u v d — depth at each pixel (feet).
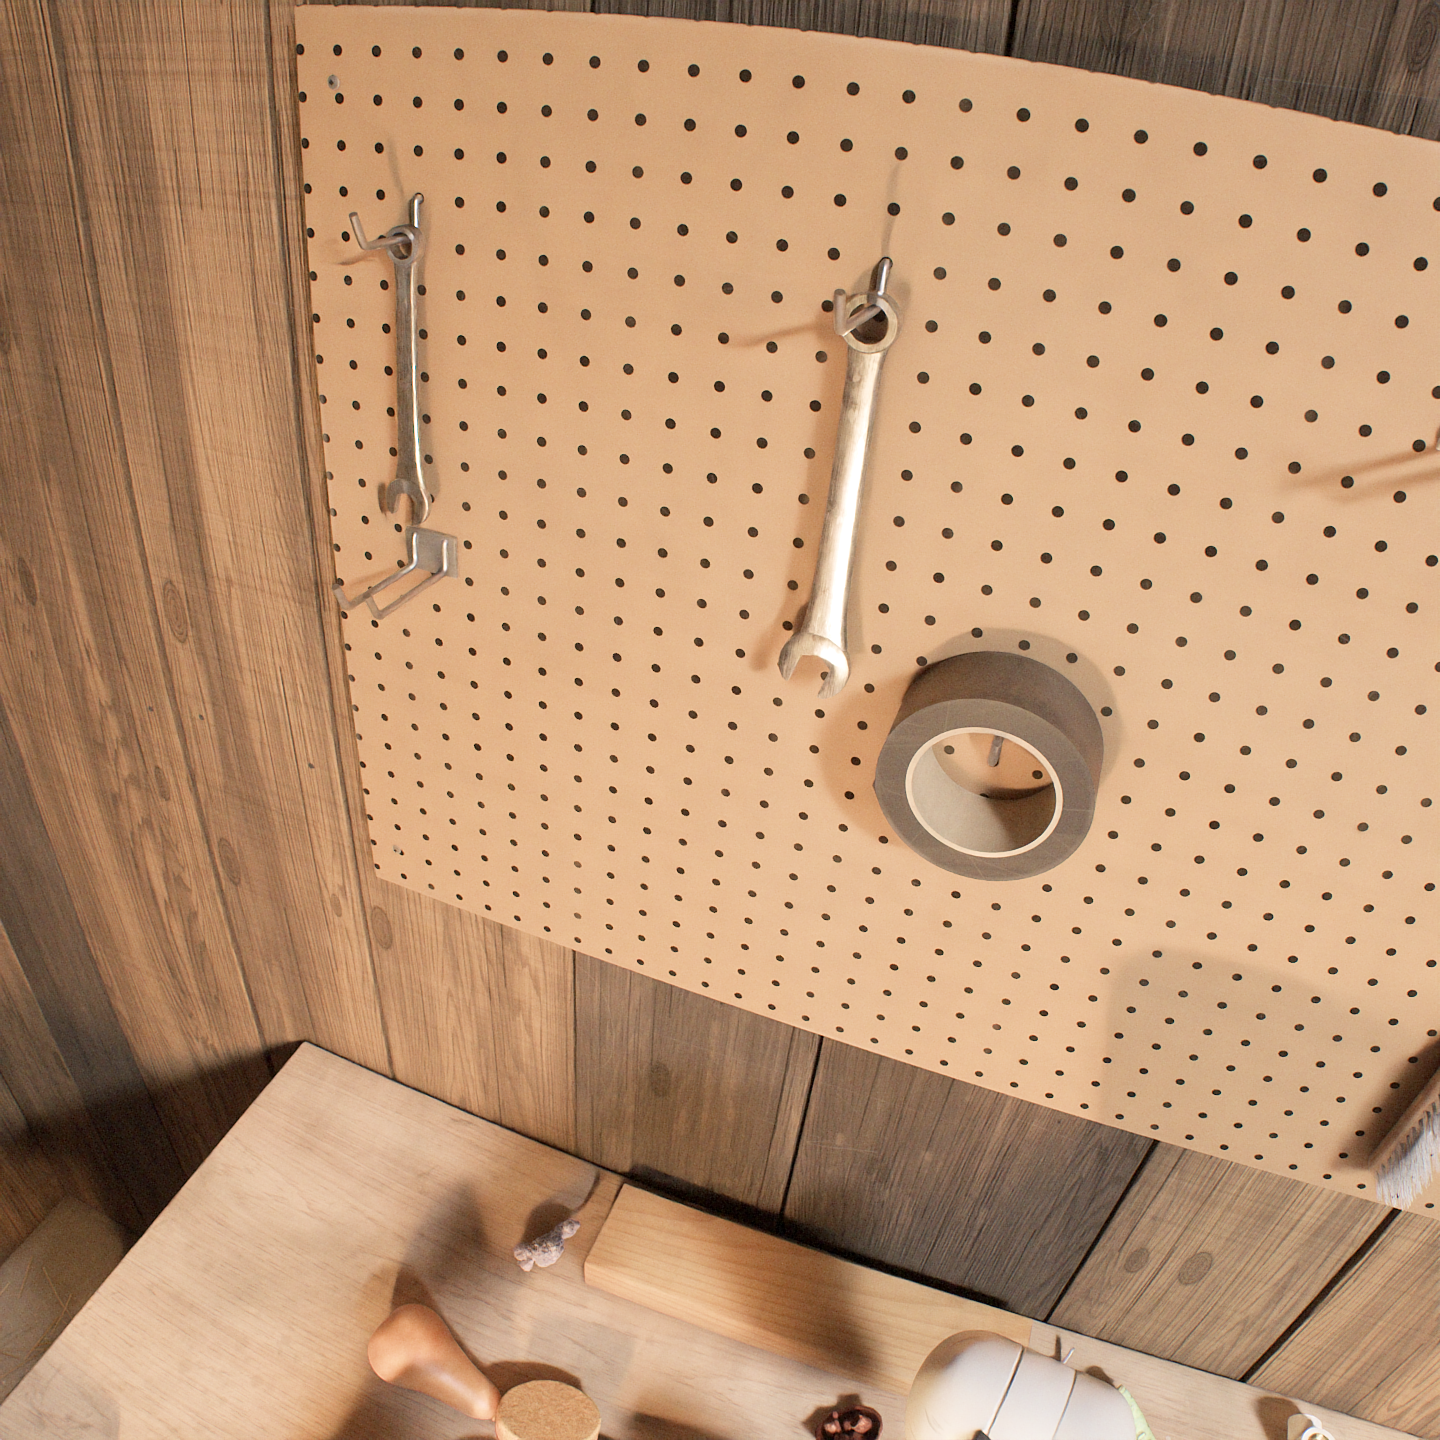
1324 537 1.593
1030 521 1.764
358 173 1.852
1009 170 1.493
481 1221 3.181
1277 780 1.831
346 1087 3.523
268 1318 2.848
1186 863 1.984
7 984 4.555
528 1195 3.271
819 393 1.781
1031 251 1.543
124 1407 2.587
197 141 2.018
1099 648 1.833
